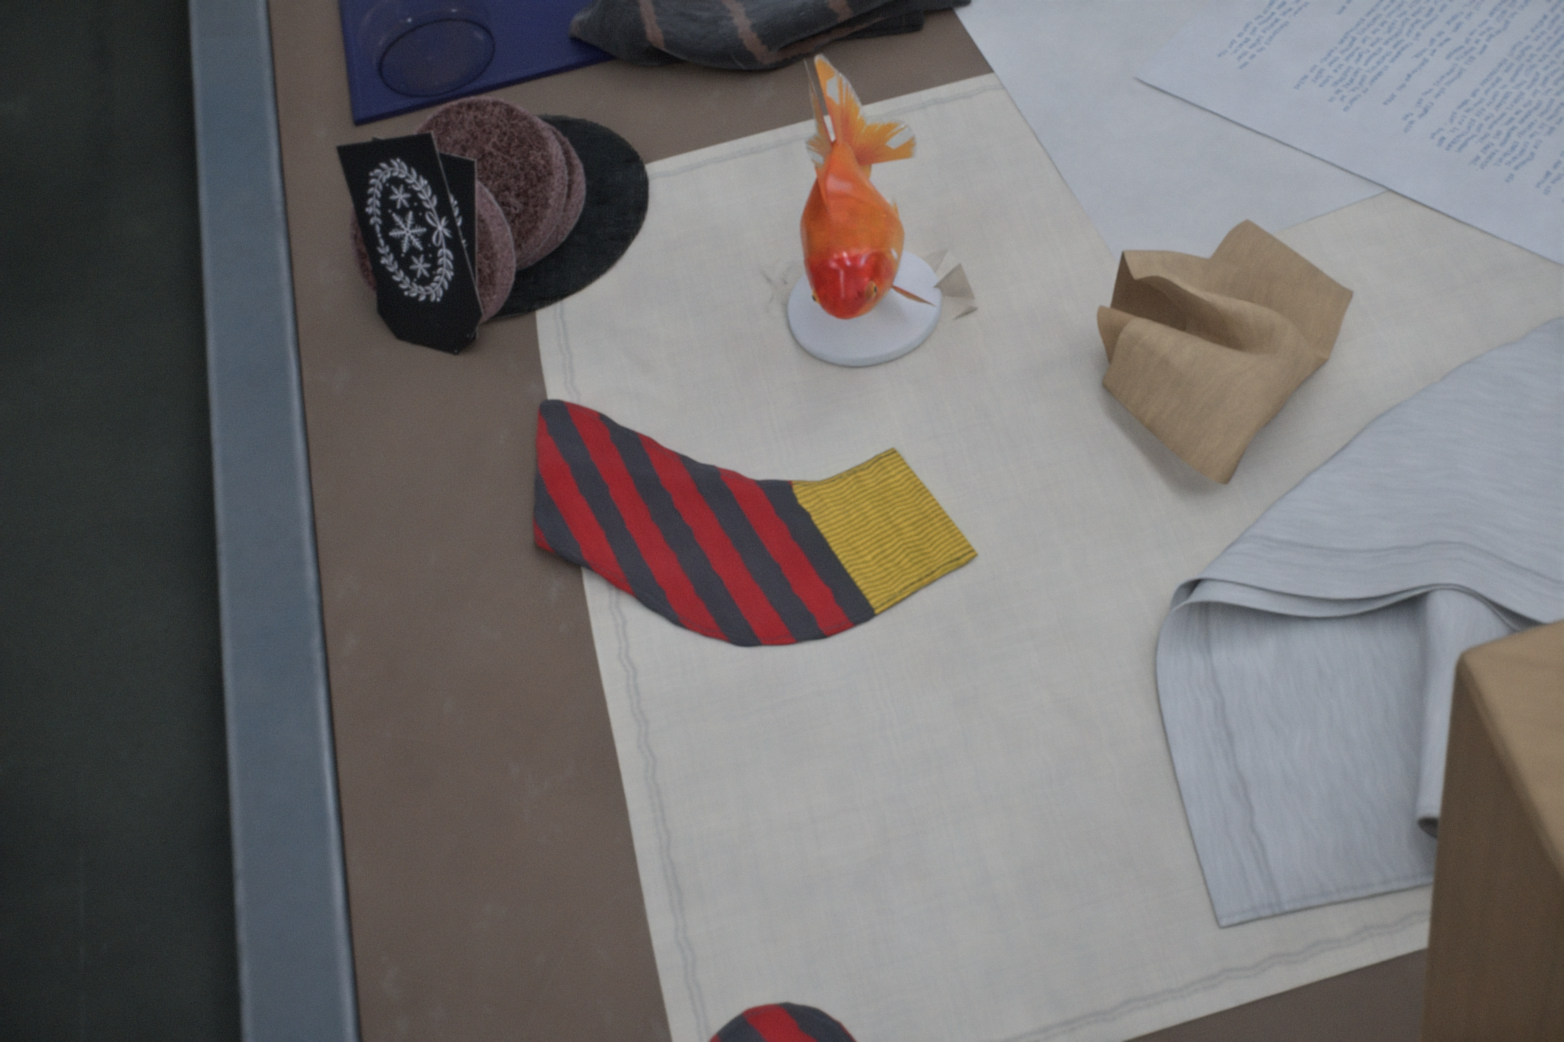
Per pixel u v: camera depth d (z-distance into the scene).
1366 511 0.811
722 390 0.909
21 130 2.497
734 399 0.905
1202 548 0.828
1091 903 0.740
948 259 0.936
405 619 0.853
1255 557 0.800
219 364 0.956
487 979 0.749
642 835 0.777
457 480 0.895
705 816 0.779
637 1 1.035
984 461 0.868
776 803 0.779
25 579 2.067
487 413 0.917
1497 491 0.814
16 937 1.818
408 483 0.898
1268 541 0.805
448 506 0.887
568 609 0.847
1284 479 0.844
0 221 2.400
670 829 0.778
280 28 1.102
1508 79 0.968
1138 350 0.854
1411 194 0.931
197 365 2.221
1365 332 0.887
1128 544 0.833
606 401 0.912
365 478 0.902
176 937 1.800
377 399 0.930
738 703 0.808
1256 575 0.796
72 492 2.130
